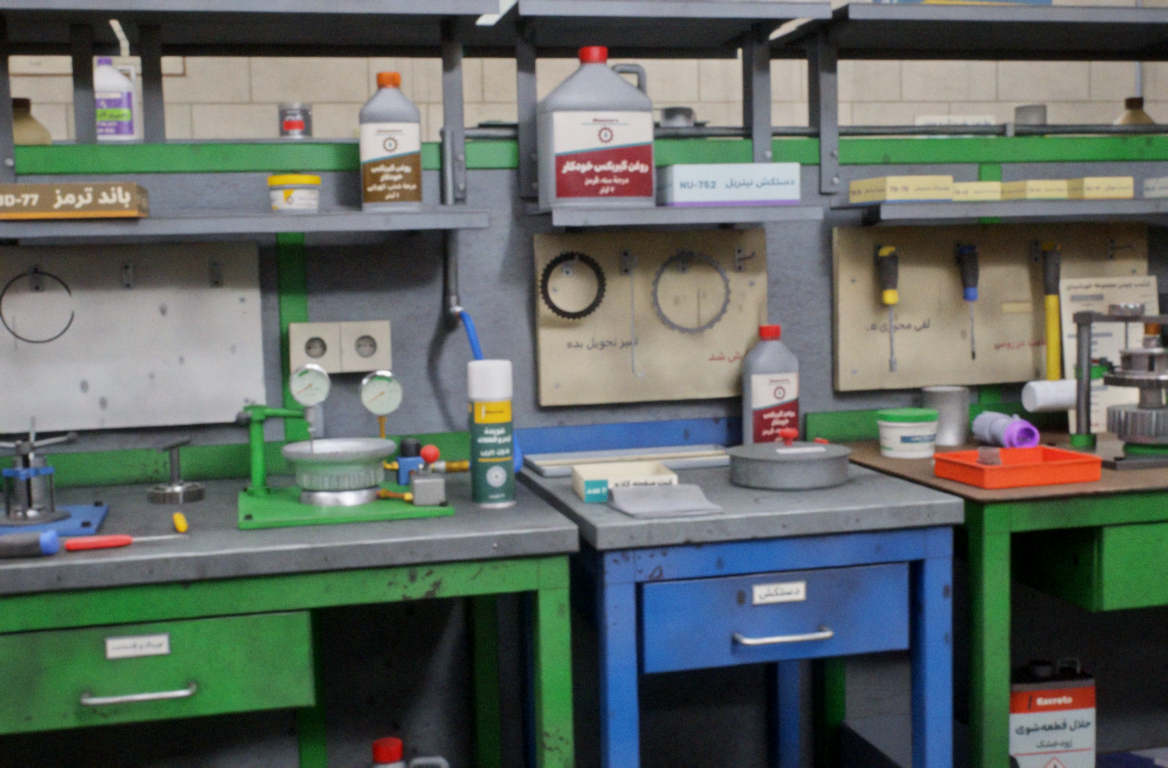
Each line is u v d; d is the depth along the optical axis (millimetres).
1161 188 2584
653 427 2537
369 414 2437
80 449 2335
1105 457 2253
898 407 2659
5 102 2255
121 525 1963
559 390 2473
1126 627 2809
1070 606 2776
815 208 2324
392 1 2183
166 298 2312
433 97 4853
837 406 2631
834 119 2571
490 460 2021
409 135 2256
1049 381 2611
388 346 2381
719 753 2635
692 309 2515
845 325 2583
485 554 1842
